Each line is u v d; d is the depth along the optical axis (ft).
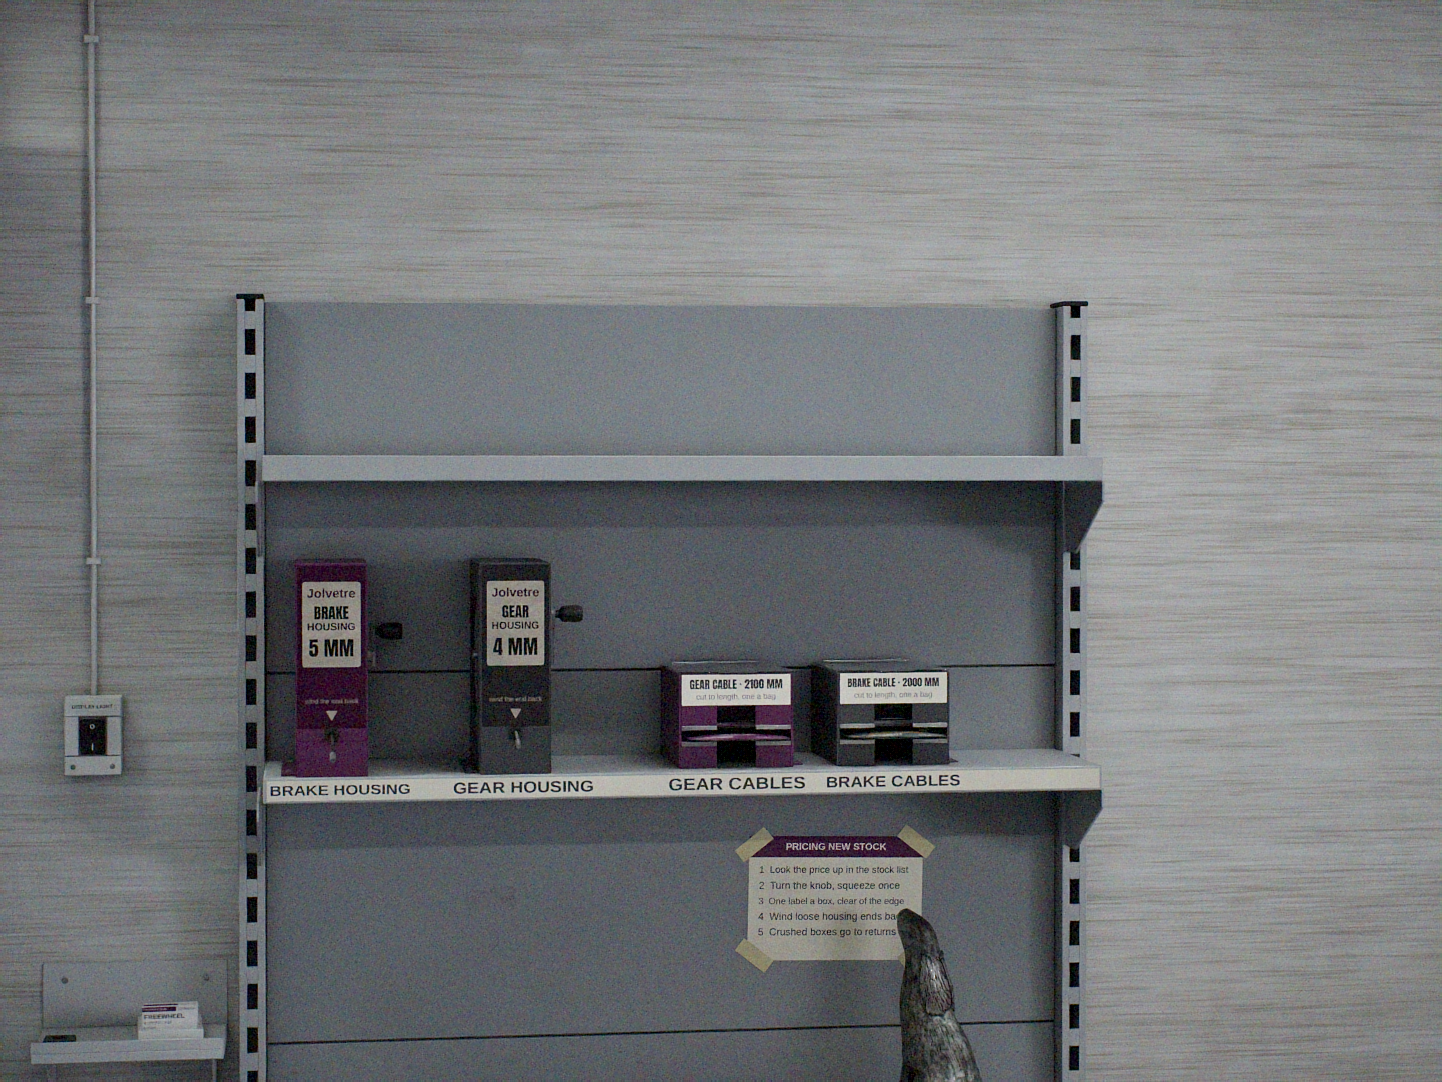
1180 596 11.218
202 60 10.624
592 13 10.834
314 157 10.691
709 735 10.273
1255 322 11.241
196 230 10.633
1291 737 11.295
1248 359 11.240
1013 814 11.024
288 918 10.624
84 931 10.621
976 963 11.013
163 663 10.645
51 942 10.604
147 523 10.627
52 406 10.568
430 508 10.672
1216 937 11.266
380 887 10.672
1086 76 11.122
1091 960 11.193
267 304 10.569
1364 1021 11.362
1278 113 11.239
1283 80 11.239
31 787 10.583
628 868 10.808
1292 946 11.312
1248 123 11.222
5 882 10.576
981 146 11.066
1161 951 11.234
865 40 10.991
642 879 10.816
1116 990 11.210
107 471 10.602
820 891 10.916
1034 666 11.028
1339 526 11.308
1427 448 11.355
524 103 10.803
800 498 10.878
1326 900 11.330
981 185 11.069
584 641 10.766
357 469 9.963
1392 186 11.313
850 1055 10.947
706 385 10.816
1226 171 11.212
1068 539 10.894
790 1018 10.910
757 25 10.928
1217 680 11.246
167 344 10.625
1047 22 11.095
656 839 10.821
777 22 10.939
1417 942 11.389
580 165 10.838
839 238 10.990
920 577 10.952
